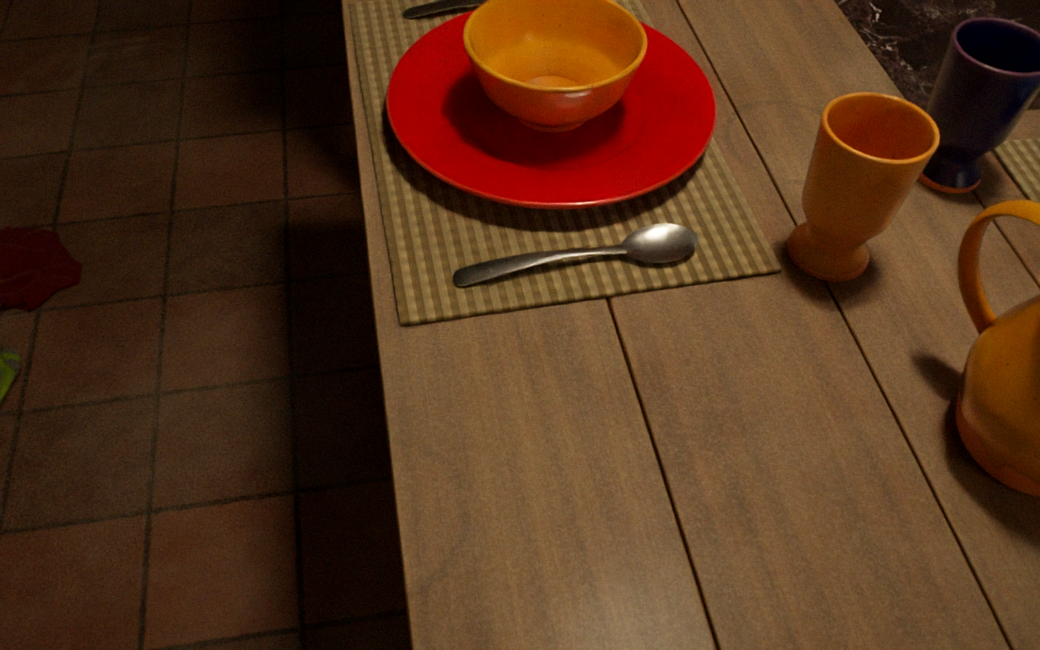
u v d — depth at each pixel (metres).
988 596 0.532
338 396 1.494
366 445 1.438
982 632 0.517
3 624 1.231
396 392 0.606
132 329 1.563
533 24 0.781
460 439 0.586
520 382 0.616
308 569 1.304
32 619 1.238
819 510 0.564
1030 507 0.570
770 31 0.896
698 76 0.792
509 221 0.705
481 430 0.591
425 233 0.693
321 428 1.454
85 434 1.428
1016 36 0.701
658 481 0.572
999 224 0.736
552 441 0.588
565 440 0.588
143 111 1.934
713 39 0.883
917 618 0.521
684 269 0.681
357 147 0.761
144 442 1.424
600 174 0.720
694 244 0.687
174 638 1.232
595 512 0.557
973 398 0.555
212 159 1.845
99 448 1.413
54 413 1.450
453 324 0.645
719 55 0.866
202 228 1.722
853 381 0.628
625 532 0.549
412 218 0.703
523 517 0.553
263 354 1.542
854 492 0.572
